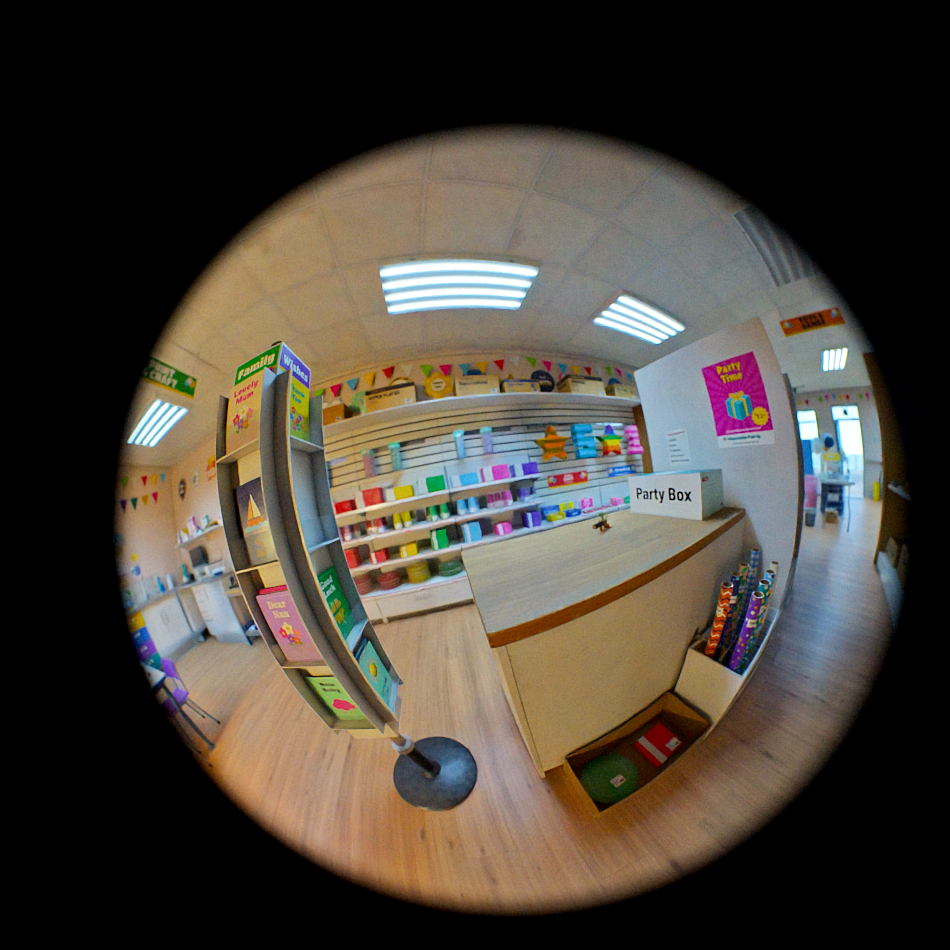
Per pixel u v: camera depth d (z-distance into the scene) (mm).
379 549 2016
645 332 1860
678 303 1245
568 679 428
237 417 201
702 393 745
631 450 2843
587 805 310
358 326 1245
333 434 1835
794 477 424
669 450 1058
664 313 1416
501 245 795
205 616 876
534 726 425
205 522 1126
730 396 611
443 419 2233
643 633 491
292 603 289
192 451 926
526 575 572
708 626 667
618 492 3045
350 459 1970
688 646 622
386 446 2080
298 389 323
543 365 2514
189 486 981
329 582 411
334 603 406
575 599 413
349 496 2013
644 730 603
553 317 1770
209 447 1120
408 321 1446
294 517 301
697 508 696
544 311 1661
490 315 1648
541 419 2569
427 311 1390
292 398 305
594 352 2576
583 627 416
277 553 260
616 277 1092
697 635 619
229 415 190
